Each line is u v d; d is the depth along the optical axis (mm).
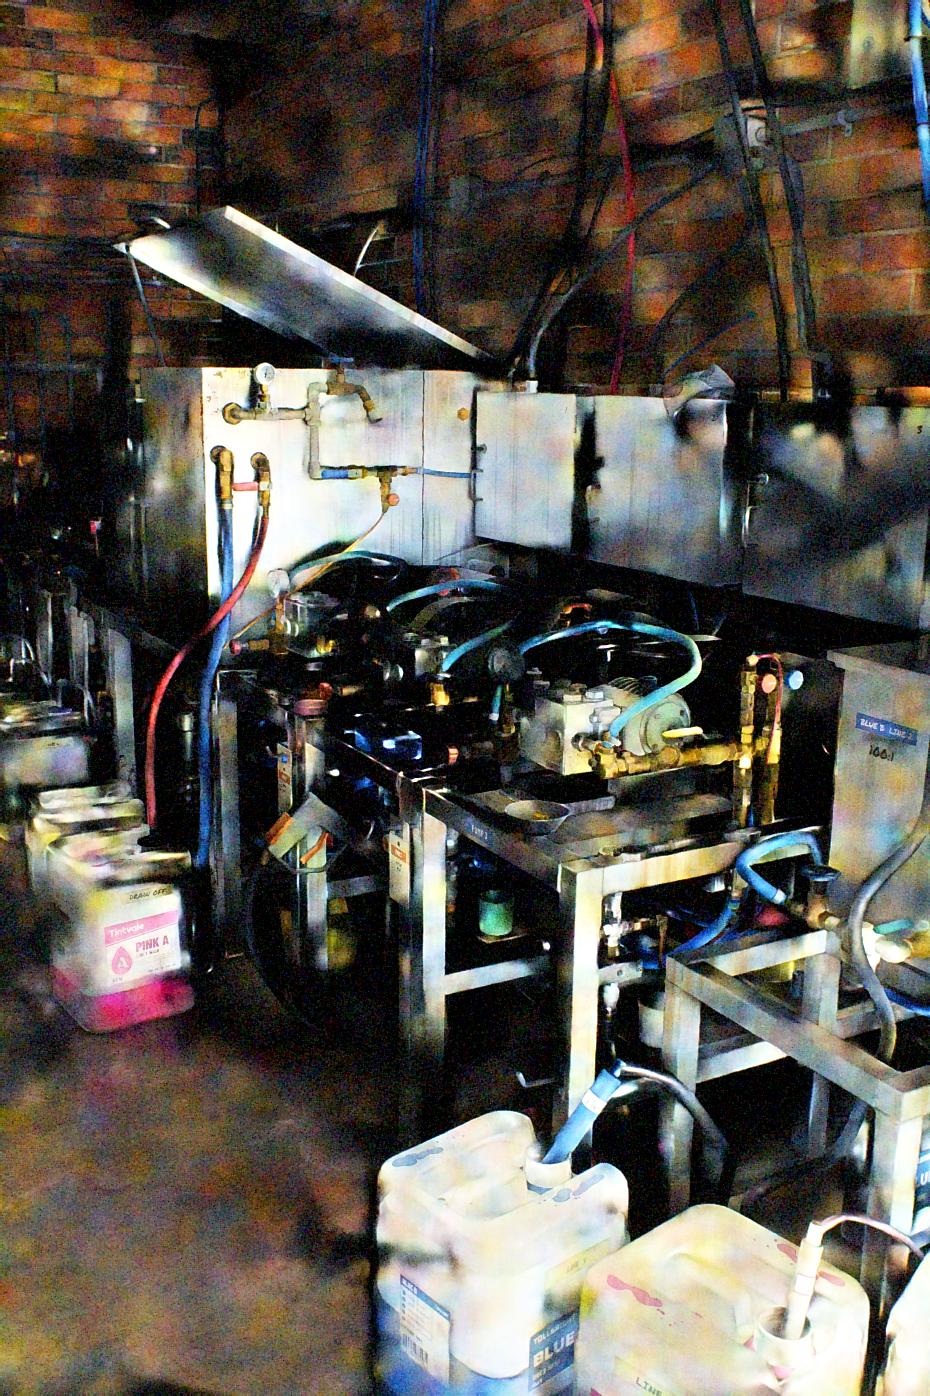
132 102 5507
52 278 5461
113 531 3838
